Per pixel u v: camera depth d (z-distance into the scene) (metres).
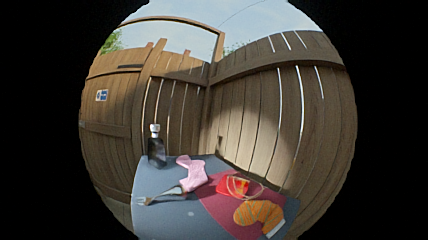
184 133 0.720
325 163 0.087
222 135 0.592
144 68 0.374
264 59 0.292
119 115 0.322
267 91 0.340
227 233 0.063
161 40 0.366
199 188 0.224
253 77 0.403
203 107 0.771
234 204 0.164
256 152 0.371
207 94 0.730
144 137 0.516
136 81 0.375
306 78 0.171
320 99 0.132
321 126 0.134
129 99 0.367
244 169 0.413
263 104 0.360
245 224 0.084
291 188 0.183
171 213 0.097
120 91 0.296
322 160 0.105
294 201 0.105
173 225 0.062
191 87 0.703
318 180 0.087
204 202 0.166
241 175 0.324
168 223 0.062
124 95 0.330
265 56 0.284
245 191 0.200
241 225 0.084
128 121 0.383
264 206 0.130
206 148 0.763
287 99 0.262
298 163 0.197
